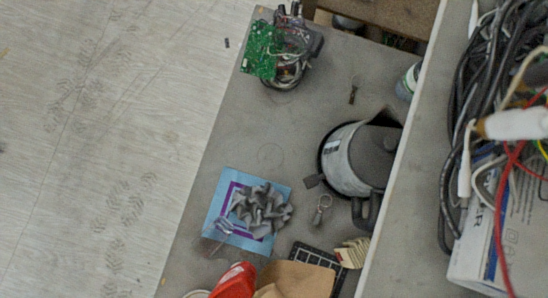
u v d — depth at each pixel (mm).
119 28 1709
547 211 266
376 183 543
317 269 738
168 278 734
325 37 792
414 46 1247
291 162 763
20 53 1686
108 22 1711
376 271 325
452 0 352
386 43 1195
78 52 1693
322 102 778
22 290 1582
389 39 1196
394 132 551
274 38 711
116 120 1665
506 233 259
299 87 780
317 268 738
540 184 259
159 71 1693
